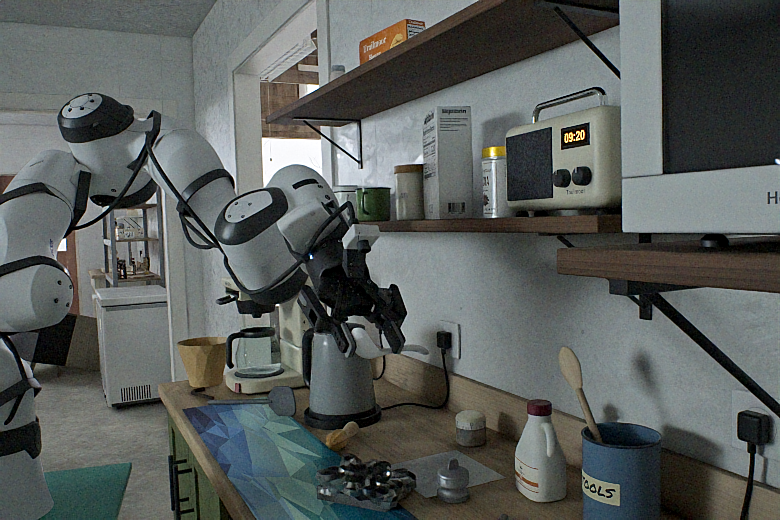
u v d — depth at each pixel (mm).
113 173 1125
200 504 1556
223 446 1361
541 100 1252
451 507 1049
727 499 917
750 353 894
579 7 951
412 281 1755
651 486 910
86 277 7919
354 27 1998
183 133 1068
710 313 947
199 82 4148
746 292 895
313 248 858
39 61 3904
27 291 901
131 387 4922
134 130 1103
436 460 1255
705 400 962
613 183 915
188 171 1039
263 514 1035
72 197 1088
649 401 1057
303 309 805
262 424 1504
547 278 1265
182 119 4296
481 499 1075
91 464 3789
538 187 1041
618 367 1113
